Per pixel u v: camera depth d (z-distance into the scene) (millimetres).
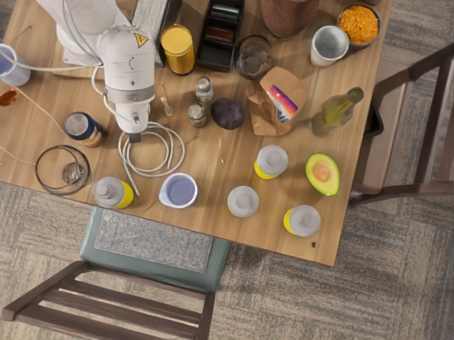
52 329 882
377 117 1283
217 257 1279
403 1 1873
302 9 925
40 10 1073
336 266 1739
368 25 1017
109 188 881
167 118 1042
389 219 1762
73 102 1046
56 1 585
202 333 1002
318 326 1711
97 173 1026
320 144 1036
